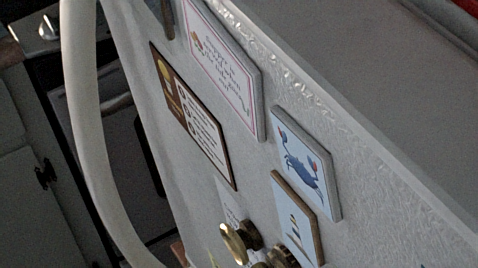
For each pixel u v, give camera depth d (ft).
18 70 5.919
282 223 1.784
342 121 1.304
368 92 1.278
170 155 2.595
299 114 1.437
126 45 2.409
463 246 1.131
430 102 1.245
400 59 1.315
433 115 1.227
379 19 1.386
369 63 1.320
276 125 1.507
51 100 5.981
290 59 1.363
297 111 1.438
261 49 1.459
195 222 2.751
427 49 1.321
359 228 1.439
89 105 2.360
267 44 1.411
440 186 1.139
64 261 7.079
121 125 6.402
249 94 1.560
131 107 6.353
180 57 1.948
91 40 2.249
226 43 1.546
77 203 6.853
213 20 1.573
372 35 1.362
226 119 1.851
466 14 1.354
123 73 6.146
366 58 1.328
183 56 1.921
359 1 1.424
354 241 1.492
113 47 5.924
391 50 1.332
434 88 1.263
